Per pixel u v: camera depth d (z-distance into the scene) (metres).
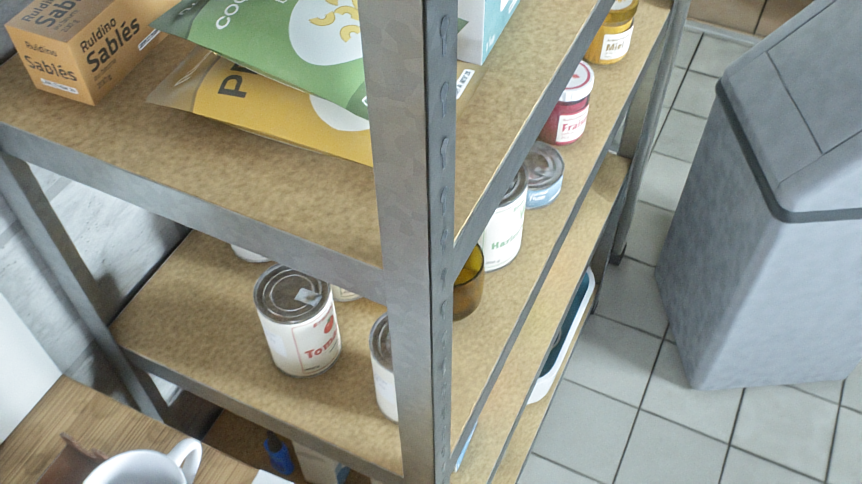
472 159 0.576
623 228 1.881
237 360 0.862
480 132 0.593
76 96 0.612
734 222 1.485
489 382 0.851
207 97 0.565
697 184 1.654
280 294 0.787
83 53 0.585
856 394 1.785
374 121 0.404
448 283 0.531
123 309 0.905
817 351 1.677
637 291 1.965
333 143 0.541
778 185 1.305
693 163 1.668
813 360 1.707
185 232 0.989
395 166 0.423
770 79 1.393
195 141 0.589
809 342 1.643
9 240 0.734
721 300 1.571
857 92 1.254
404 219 0.454
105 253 0.862
